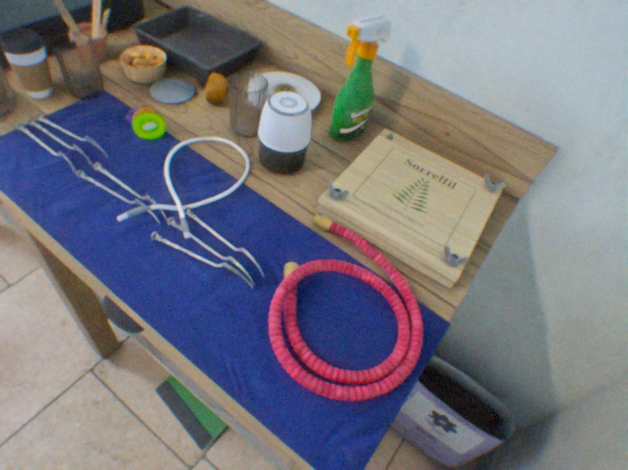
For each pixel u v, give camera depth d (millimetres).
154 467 1187
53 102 764
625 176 665
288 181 724
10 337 1350
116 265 571
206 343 522
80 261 567
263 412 481
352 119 769
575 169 707
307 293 588
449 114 766
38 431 1196
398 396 516
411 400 1163
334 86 885
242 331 539
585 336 891
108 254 580
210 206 660
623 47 571
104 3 882
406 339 548
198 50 938
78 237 590
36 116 715
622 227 714
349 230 650
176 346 514
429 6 697
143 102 801
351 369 529
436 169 746
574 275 824
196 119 791
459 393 1114
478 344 1115
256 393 493
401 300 604
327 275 612
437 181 726
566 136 686
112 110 769
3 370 1284
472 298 1031
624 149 644
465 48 702
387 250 649
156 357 1144
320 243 647
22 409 1225
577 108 651
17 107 742
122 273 565
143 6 967
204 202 657
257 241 632
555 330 931
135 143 724
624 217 702
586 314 858
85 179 658
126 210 632
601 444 814
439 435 1171
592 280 806
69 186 644
